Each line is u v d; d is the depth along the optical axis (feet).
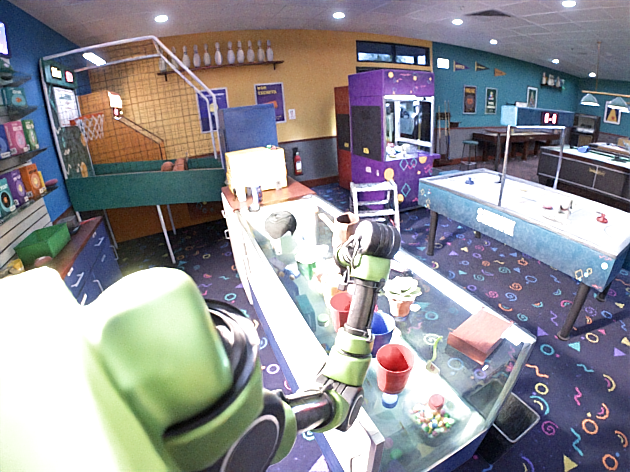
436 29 14.712
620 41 10.337
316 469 4.039
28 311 0.422
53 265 4.698
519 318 6.708
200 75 13.645
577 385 4.597
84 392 0.293
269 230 4.939
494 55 20.632
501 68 21.439
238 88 14.688
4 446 0.195
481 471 3.622
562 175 14.795
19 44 5.296
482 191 8.177
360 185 9.535
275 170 7.597
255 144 8.553
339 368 1.808
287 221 4.932
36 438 0.214
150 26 10.235
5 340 0.347
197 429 0.508
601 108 25.947
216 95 14.357
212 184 10.224
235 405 0.566
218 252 11.291
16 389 0.267
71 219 6.531
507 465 3.602
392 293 3.034
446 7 10.623
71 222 6.555
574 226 5.656
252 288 6.767
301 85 15.958
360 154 13.680
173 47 12.242
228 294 8.733
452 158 22.650
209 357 0.537
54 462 0.196
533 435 3.950
